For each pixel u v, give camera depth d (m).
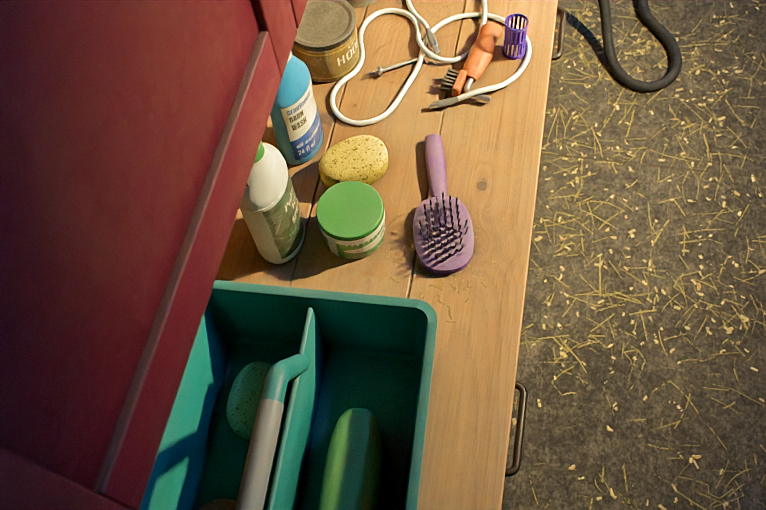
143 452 0.450
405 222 1.012
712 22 2.340
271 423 0.669
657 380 1.799
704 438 1.725
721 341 1.835
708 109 2.178
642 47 2.311
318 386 0.885
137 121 0.403
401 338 0.876
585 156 2.128
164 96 0.430
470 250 0.968
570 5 2.419
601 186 2.076
